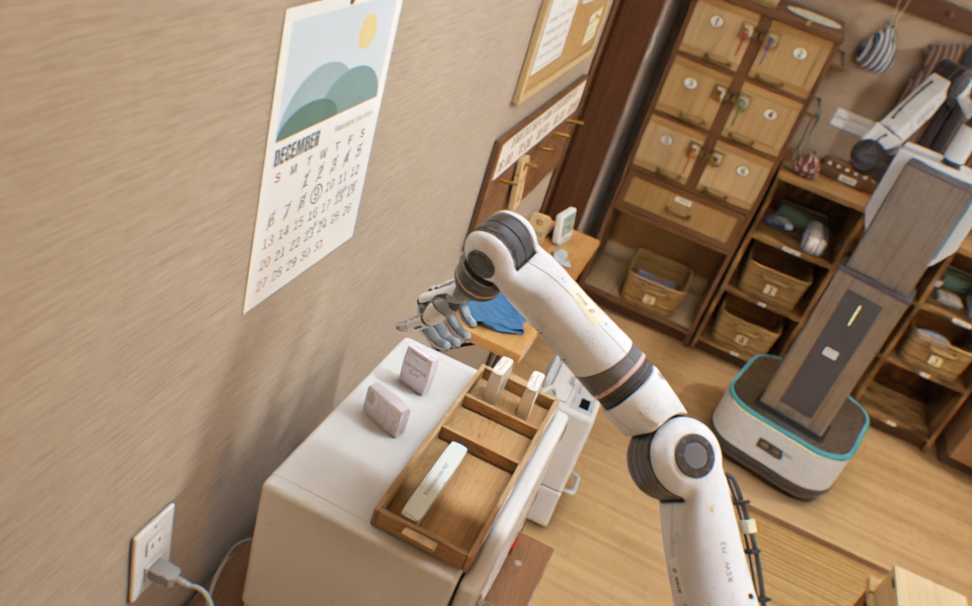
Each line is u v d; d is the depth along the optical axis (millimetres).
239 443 1160
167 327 853
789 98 3246
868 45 3367
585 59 2229
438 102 1311
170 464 992
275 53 819
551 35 1741
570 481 2908
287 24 814
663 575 2677
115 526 931
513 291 931
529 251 942
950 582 3042
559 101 2067
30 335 664
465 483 1120
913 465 3596
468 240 935
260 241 956
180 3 660
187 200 788
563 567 2586
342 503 1042
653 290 3805
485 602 1048
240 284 959
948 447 3621
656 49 3506
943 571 3081
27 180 590
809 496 3137
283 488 1035
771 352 3883
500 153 1744
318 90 930
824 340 2929
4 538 746
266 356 1116
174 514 1063
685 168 3414
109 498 892
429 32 1156
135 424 877
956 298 3511
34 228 617
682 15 3631
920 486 3483
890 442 3693
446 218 1638
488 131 1650
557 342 939
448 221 1661
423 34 1140
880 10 3367
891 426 3726
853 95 3540
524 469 1190
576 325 927
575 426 2462
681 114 3403
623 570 2646
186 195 783
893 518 3256
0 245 593
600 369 930
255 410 1162
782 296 3624
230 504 1228
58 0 547
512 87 1675
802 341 2975
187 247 823
